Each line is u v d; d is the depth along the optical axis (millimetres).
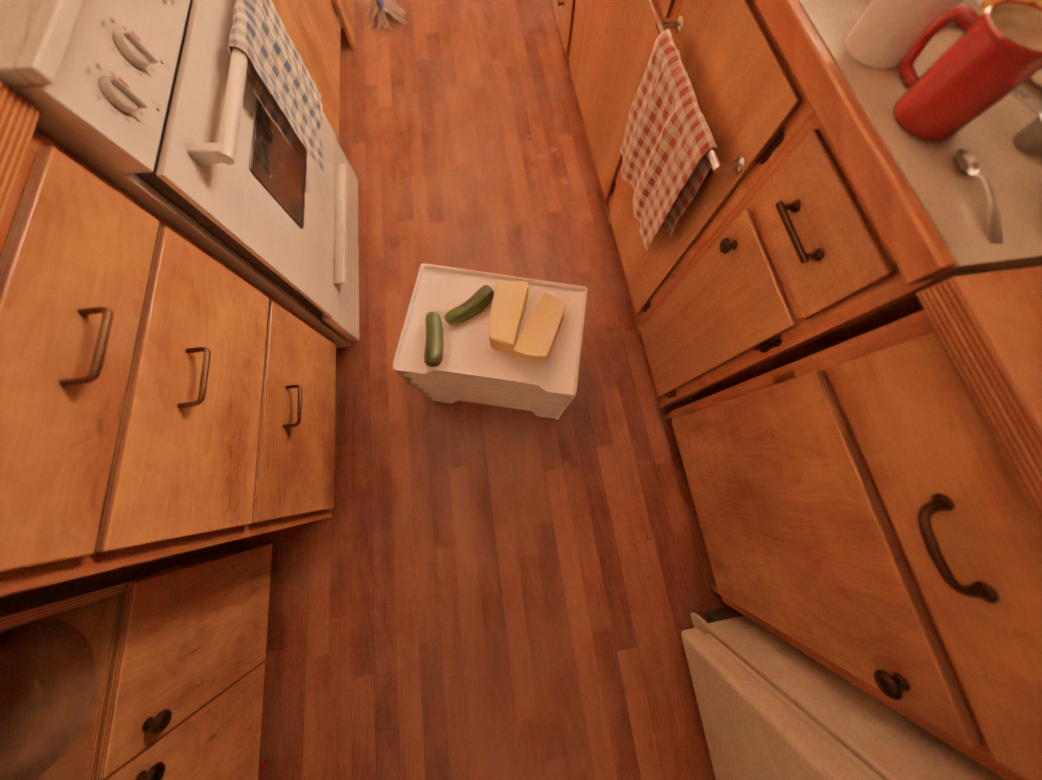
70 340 433
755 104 604
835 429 546
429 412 1205
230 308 703
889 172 406
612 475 1166
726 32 647
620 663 1007
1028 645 363
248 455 697
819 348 662
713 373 851
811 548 624
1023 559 358
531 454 1176
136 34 534
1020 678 373
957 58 367
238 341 712
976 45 352
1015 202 399
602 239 1455
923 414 427
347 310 1146
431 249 1406
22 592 738
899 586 483
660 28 765
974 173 400
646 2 901
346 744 927
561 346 876
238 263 744
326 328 1081
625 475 1168
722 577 929
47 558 386
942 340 380
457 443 1177
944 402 405
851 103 438
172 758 658
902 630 487
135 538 475
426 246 1410
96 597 592
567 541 1099
